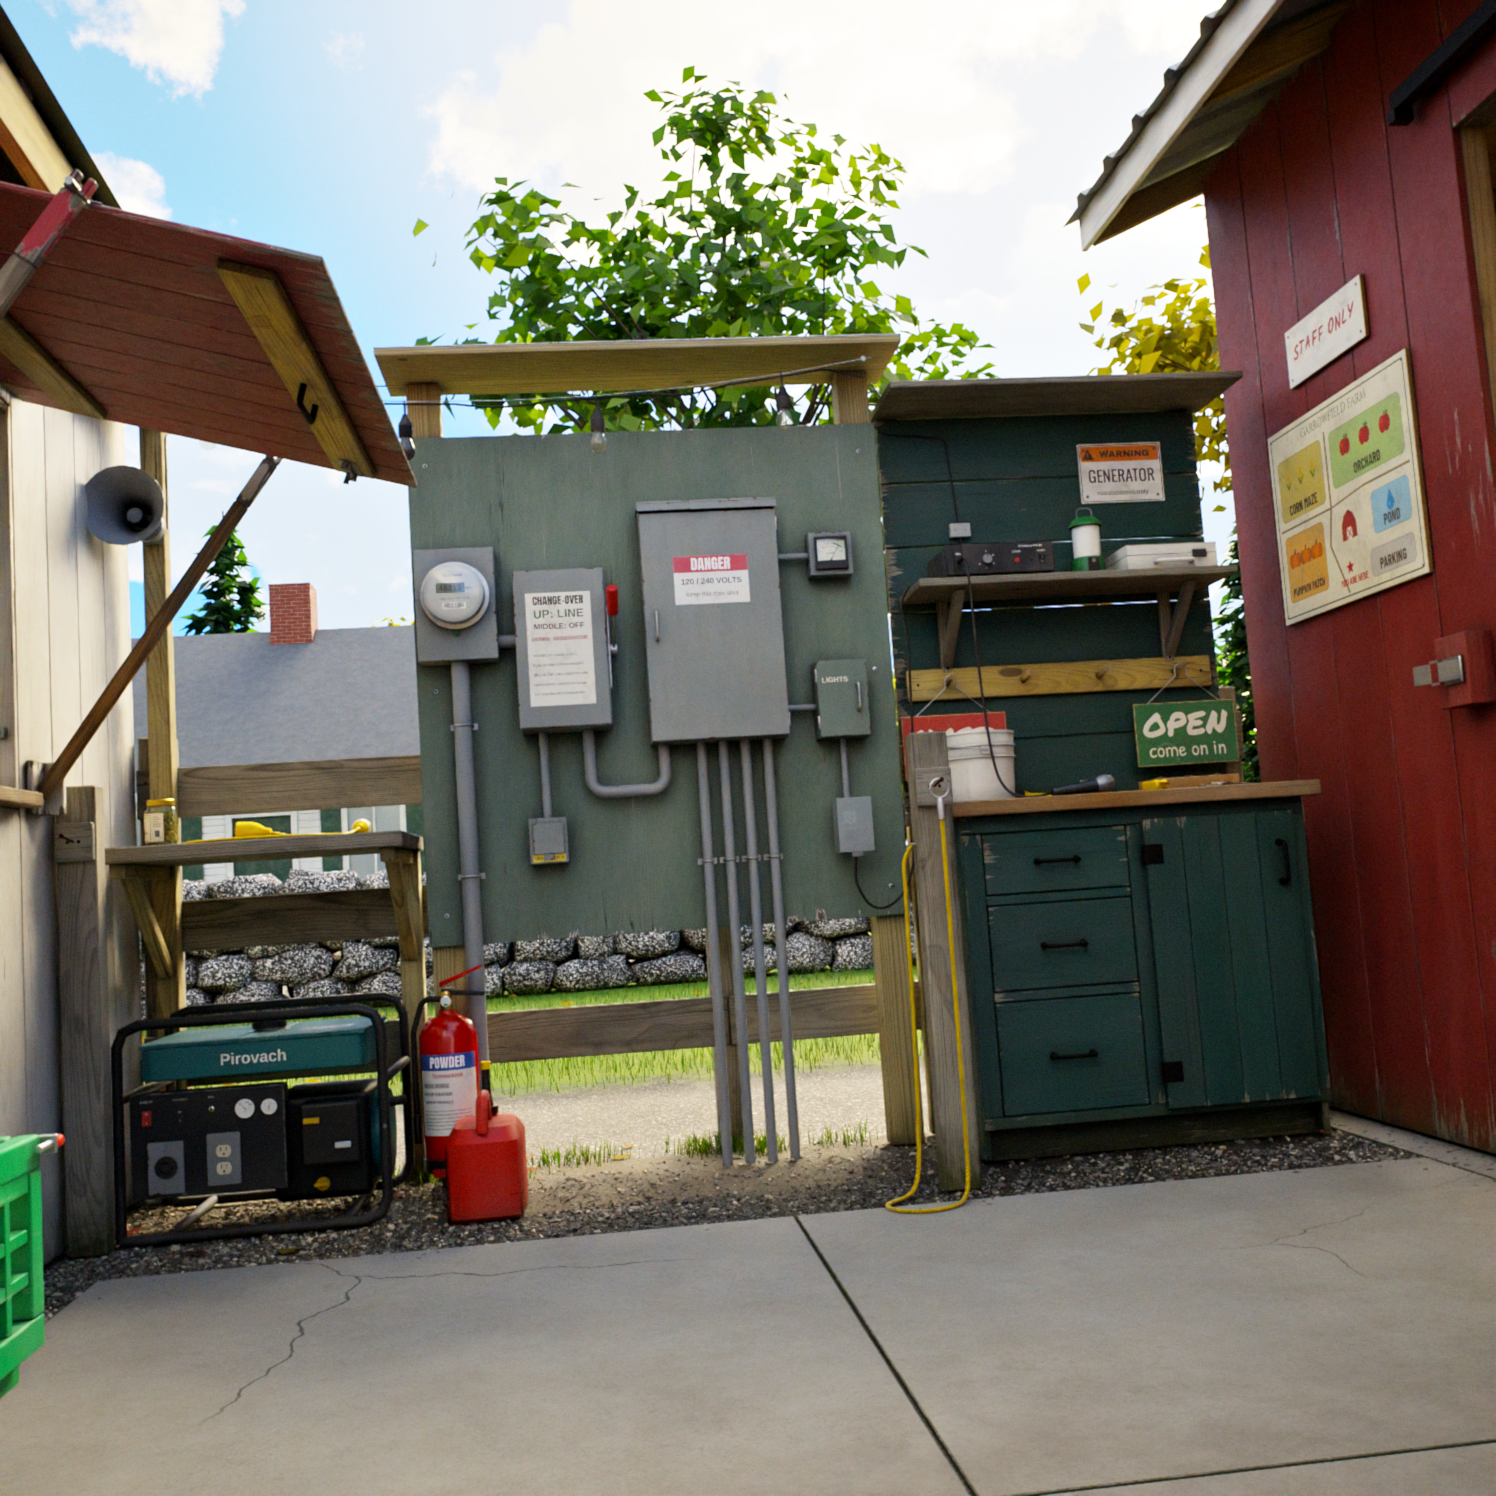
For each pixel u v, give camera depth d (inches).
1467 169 130.41
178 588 132.69
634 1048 162.84
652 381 165.67
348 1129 137.83
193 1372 95.84
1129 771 169.24
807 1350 91.96
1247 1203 122.25
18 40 116.80
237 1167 136.10
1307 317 156.36
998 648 169.02
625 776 158.67
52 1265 129.17
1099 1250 110.74
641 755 159.07
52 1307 115.35
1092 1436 75.26
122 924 153.53
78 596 145.61
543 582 154.69
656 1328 98.64
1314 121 153.64
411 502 159.10
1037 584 161.56
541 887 156.59
